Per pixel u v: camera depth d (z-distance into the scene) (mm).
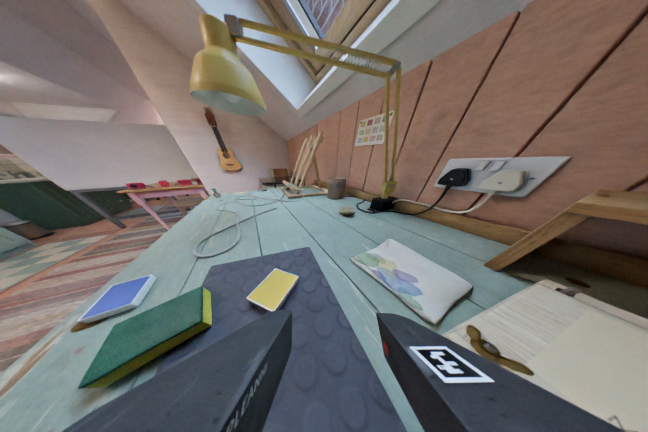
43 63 1390
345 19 432
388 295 176
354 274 210
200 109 1026
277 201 617
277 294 169
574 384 86
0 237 1285
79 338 142
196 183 1378
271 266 228
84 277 1027
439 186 348
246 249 280
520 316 123
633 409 77
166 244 307
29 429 93
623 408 77
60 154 1297
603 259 193
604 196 151
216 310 162
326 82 483
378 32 297
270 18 530
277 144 1363
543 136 215
